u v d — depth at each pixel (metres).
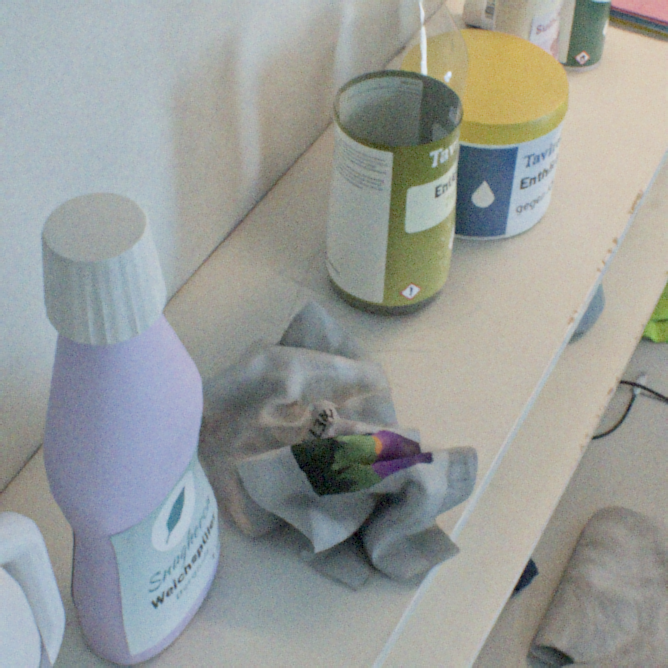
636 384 1.878
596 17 1.012
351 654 0.660
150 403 0.536
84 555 0.596
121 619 0.614
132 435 0.535
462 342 0.824
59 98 0.639
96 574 0.599
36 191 0.653
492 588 1.087
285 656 0.658
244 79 0.825
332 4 0.906
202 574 0.660
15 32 0.582
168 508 0.598
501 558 1.109
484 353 0.817
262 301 0.845
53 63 0.622
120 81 0.687
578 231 0.904
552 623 1.555
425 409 0.783
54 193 0.669
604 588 1.587
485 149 0.832
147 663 0.652
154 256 0.504
